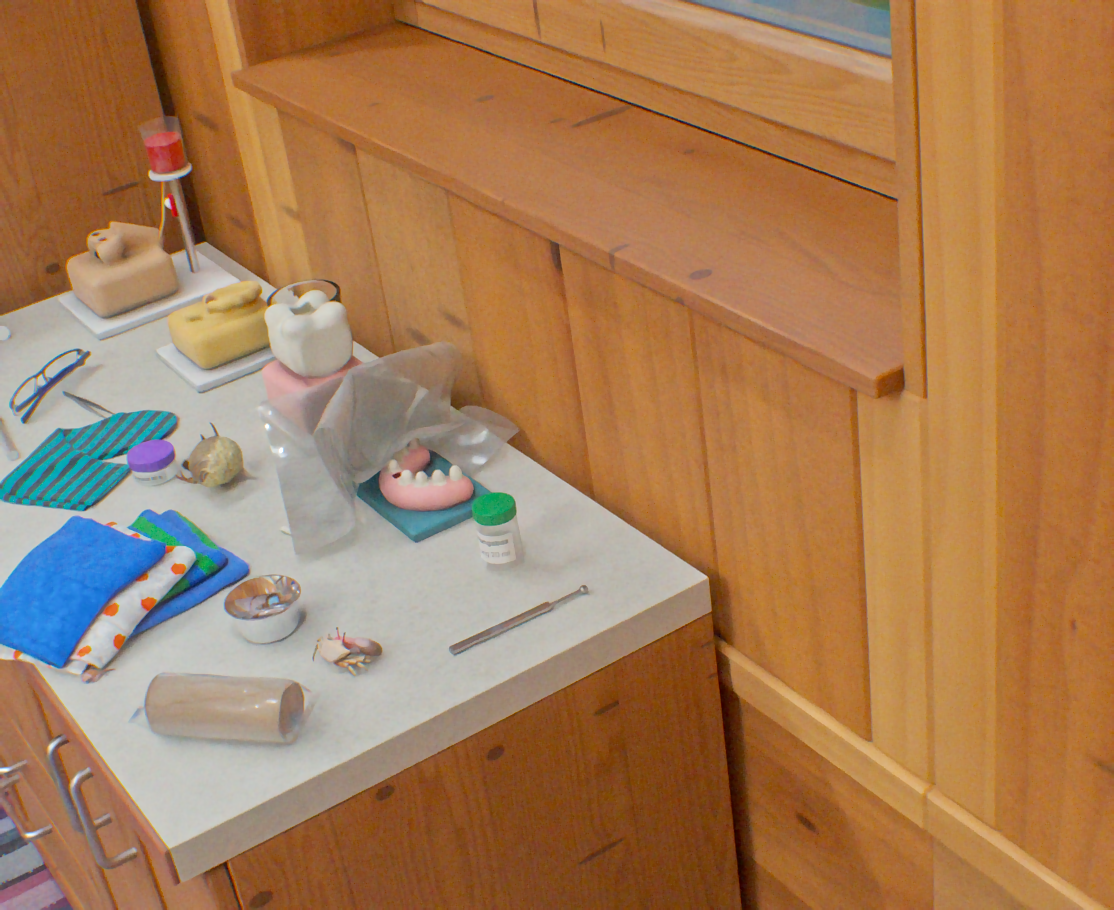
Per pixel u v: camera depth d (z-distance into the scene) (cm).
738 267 141.8
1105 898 128.4
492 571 160.5
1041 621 122.4
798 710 154.8
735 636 160.9
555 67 187.8
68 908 255.2
